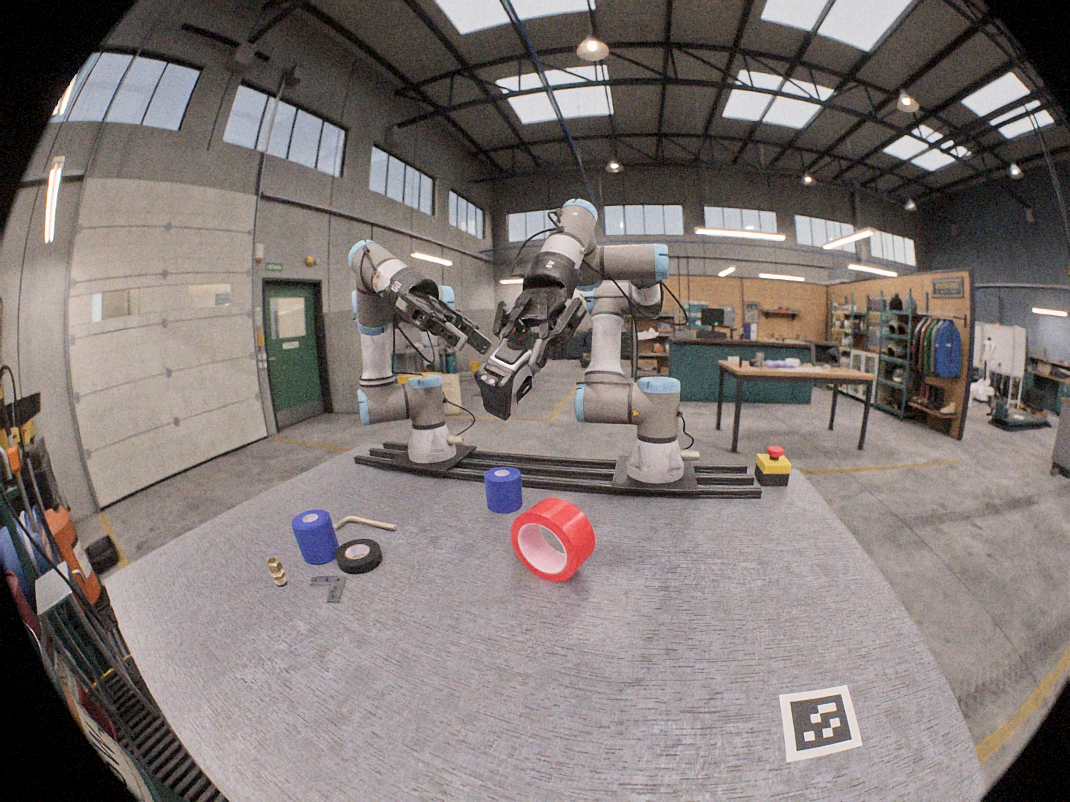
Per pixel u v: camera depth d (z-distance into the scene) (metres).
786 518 0.574
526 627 0.385
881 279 4.265
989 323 5.320
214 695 0.166
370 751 0.188
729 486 0.732
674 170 9.886
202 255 2.498
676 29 3.840
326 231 4.594
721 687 0.269
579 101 6.845
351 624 0.356
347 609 0.381
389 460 0.883
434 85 5.551
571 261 0.483
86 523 0.945
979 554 0.951
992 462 1.841
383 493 0.738
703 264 10.422
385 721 0.229
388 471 0.861
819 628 0.309
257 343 3.537
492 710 0.263
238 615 0.306
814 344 3.305
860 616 0.301
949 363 2.591
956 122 2.610
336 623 0.351
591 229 0.532
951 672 0.470
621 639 0.360
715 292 6.917
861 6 1.510
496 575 0.487
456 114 6.975
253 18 1.477
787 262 9.688
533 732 0.239
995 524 1.076
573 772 0.194
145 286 1.799
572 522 0.460
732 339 5.013
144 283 1.778
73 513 0.832
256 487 2.392
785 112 5.870
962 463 2.050
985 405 3.894
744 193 9.567
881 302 3.956
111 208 1.043
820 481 2.366
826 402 4.895
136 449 1.804
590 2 3.315
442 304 0.488
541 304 0.465
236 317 3.173
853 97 4.124
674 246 10.488
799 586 0.394
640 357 7.536
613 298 0.781
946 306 2.744
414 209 6.943
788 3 2.330
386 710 0.242
